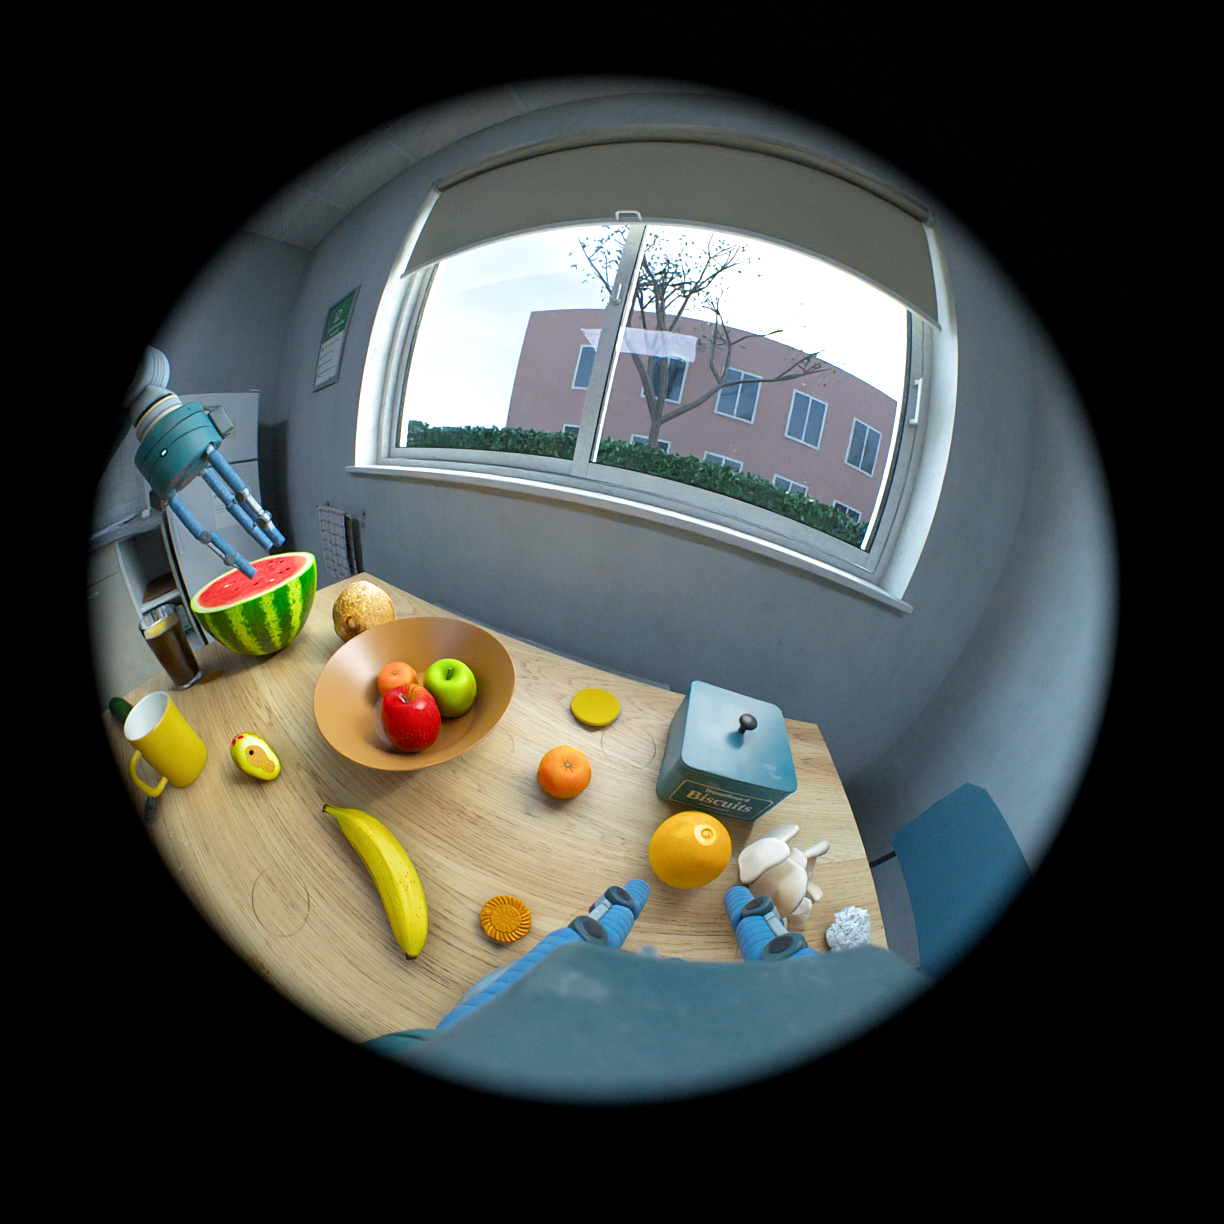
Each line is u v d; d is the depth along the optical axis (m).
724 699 0.332
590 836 0.216
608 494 0.640
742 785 0.218
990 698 0.240
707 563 0.543
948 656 0.408
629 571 0.593
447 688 0.283
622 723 0.377
